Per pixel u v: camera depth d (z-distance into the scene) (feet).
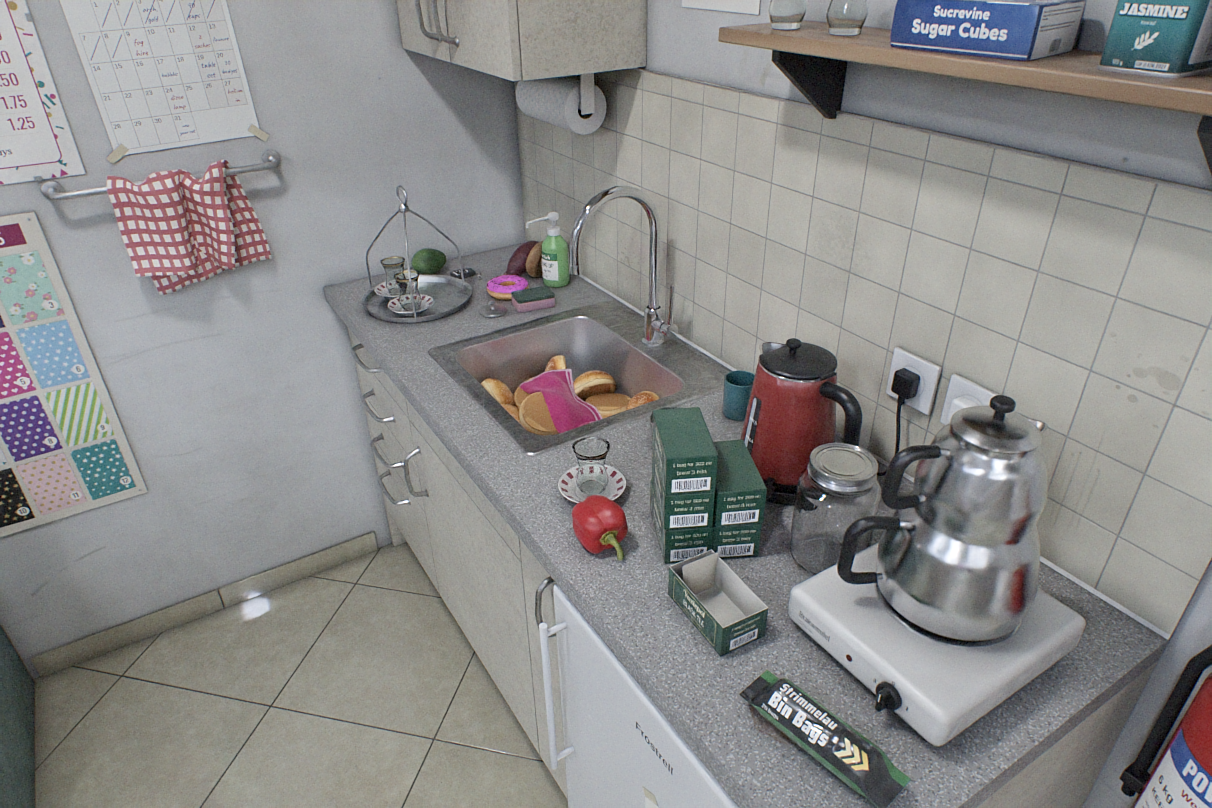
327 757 6.176
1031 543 2.869
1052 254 3.235
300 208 6.332
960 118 3.435
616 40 5.013
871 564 3.383
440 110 6.583
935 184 3.602
